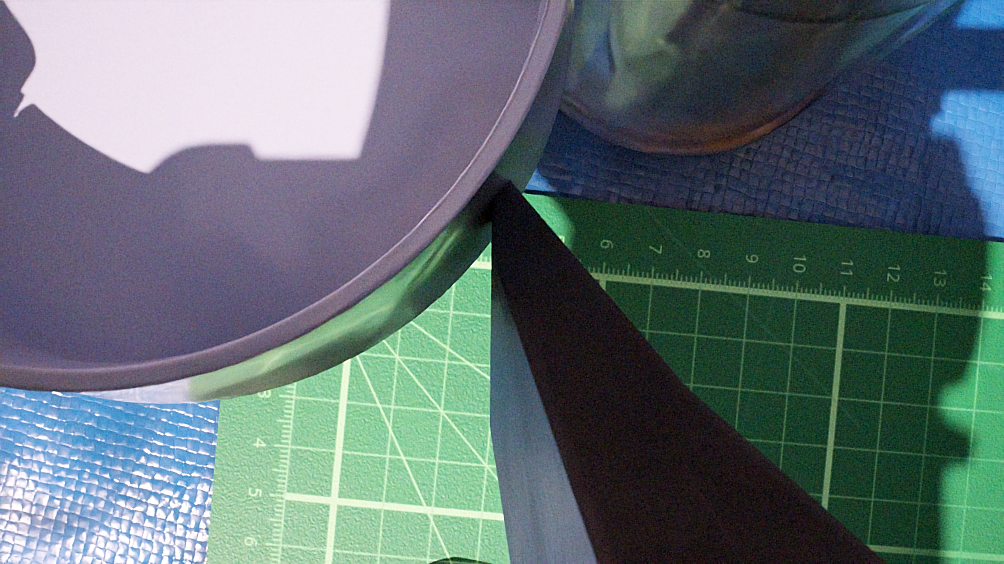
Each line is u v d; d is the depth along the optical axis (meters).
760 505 0.081
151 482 0.285
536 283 0.106
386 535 0.283
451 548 0.284
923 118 0.291
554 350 0.097
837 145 0.291
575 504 0.081
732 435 0.087
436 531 0.284
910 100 0.291
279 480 0.283
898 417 0.287
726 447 0.086
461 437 0.284
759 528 0.079
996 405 0.288
